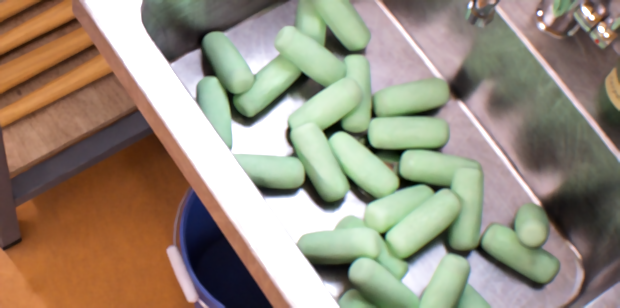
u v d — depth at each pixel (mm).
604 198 1134
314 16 1312
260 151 1273
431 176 1226
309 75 1277
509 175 1255
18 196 1794
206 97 1268
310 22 1308
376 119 1255
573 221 1197
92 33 1191
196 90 1286
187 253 1675
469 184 1189
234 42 1337
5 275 1924
